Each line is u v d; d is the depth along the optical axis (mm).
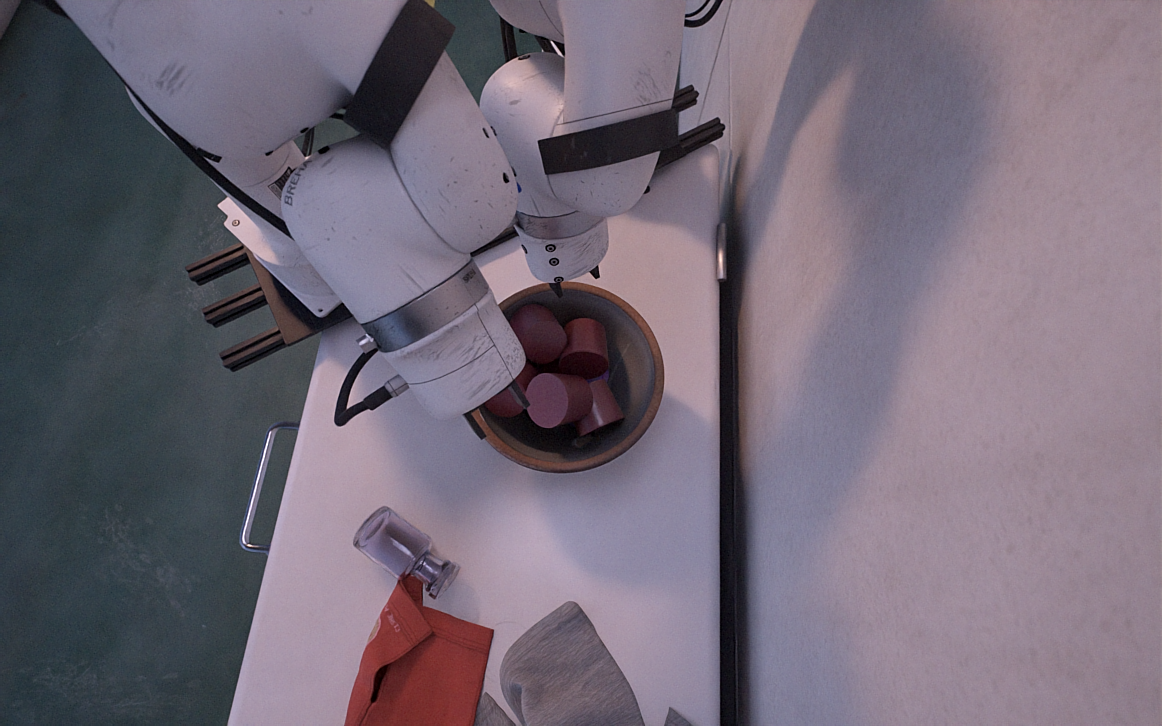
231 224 582
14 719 1054
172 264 1362
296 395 1259
